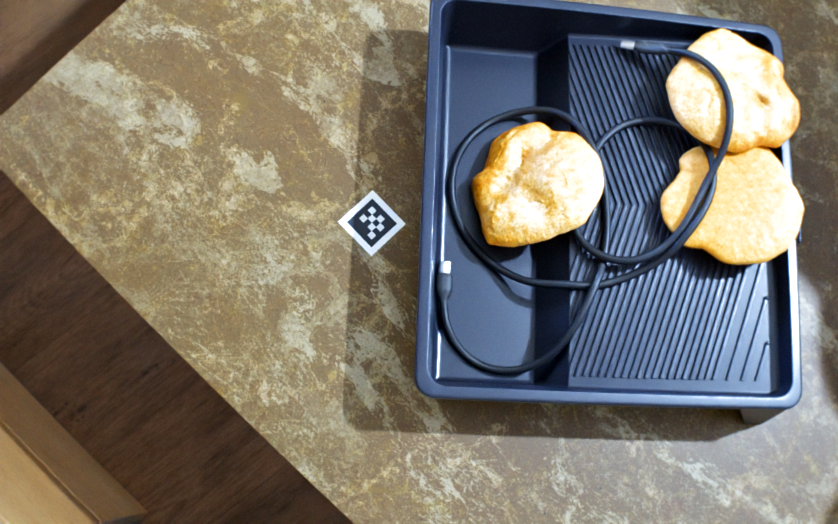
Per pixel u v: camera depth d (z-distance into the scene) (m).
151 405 1.465
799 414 0.798
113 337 1.484
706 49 0.775
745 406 0.722
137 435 1.452
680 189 0.763
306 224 0.797
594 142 0.782
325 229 0.798
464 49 0.844
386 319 0.785
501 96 0.837
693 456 0.781
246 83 0.821
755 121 0.754
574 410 0.782
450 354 0.780
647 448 0.780
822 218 0.843
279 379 0.766
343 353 0.775
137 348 1.483
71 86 0.806
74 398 1.456
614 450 0.777
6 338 1.466
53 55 1.582
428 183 0.740
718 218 0.748
